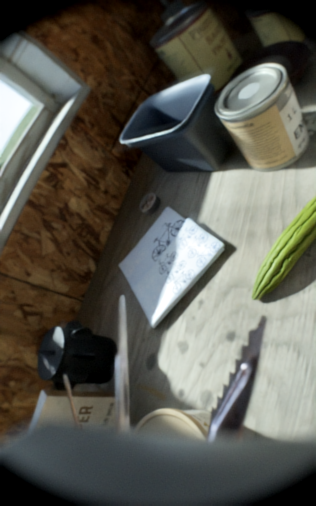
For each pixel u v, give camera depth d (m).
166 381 0.351
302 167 0.346
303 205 0.322
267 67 0.302
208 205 0.444
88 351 0.391
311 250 0.292
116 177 0.665
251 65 0.484
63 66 0.524
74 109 0.549
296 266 0.297
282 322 0.281
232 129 0.335
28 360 0.507
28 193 0.488
